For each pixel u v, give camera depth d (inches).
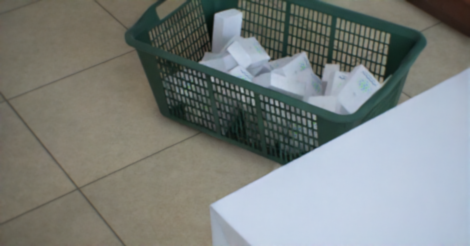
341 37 90.32
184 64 71.19
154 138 78.10
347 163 24.02
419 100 26.20
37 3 97.70
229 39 83.28
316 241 21.72
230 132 78.30
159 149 76.86
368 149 24.47
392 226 22.06
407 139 24.76
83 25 93.70
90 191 72.79
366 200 22.83
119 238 68.38
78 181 73.83
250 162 75.11
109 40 91.18
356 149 24.48
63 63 88.04
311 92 76.51
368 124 25.36
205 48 84.41
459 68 85.29
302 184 23.40
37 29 93.33
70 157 76.35
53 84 85.18
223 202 22.93
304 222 22.26
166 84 76.18
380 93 66.59
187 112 77.36
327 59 79.94
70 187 73.26
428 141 24.67
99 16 95.08
